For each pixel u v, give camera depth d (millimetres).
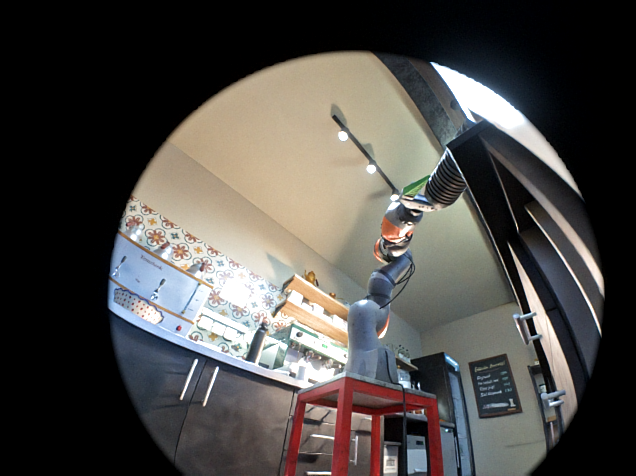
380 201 2191
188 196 1712
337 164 1917
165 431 671
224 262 1784
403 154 1809
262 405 1010
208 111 1505
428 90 1308
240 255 1934
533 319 551
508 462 2343
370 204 2225
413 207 665
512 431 2514
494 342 3262
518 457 2293
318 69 1313
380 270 1114
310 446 1105
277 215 2386
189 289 1191
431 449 711
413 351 3827
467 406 3078
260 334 1175
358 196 2162
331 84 1407
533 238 313
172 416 716
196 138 1695
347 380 629
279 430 1020
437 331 4073
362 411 986
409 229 765
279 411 1061
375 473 868
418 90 1317
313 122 1637
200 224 1726
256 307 1867
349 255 2809
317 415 1217
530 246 312
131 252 988
